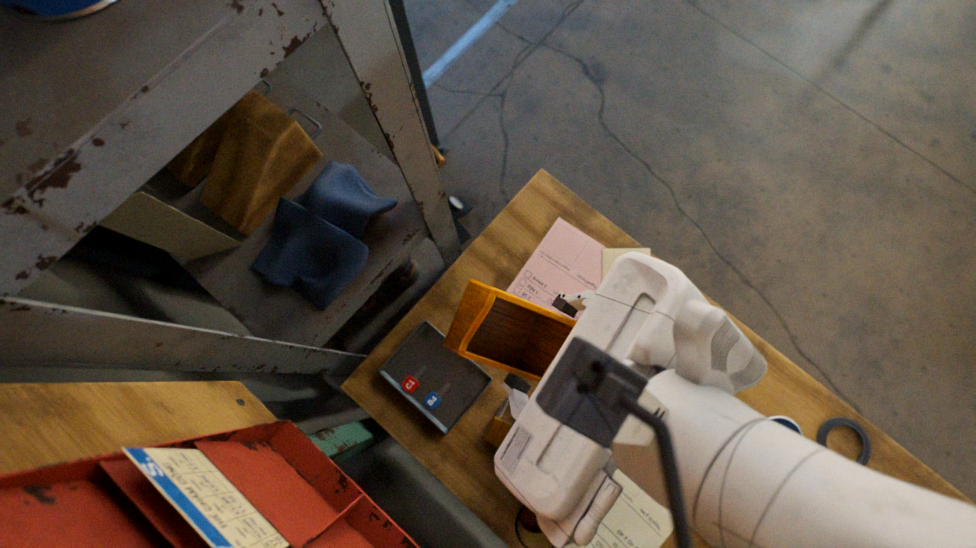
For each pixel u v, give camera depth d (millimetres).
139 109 226
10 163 211
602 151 1647
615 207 1598
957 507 146
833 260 1555
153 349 351
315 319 617
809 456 176
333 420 966
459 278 734
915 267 1550
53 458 226
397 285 1015
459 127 1669
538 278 733
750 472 178
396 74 361
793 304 1519
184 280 964
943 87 1712
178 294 917
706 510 188
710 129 1669
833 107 1691
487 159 1639
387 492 855
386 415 685
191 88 240
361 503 358
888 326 1503
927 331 1499
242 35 243
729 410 205
